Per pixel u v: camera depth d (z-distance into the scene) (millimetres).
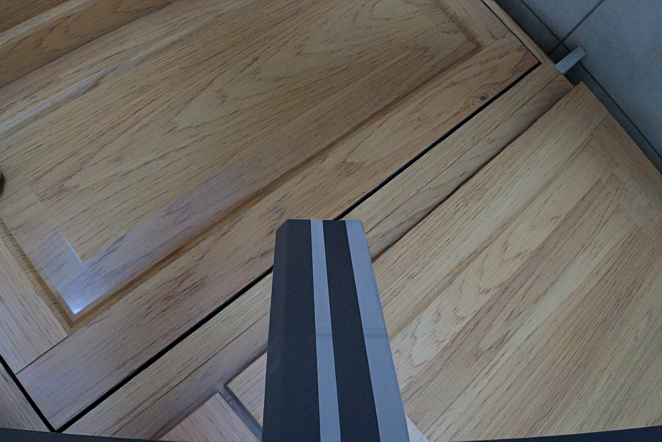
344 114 639
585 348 592
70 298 485
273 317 79
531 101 729
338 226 102
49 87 542
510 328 573
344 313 78
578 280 622
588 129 714
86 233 504
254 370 484
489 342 560
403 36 704
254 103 606
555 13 836
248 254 542
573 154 691
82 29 547
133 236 518
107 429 449
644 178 716
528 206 646
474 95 701
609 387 583
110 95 565
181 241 536
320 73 645
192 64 603
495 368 552
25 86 535
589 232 652
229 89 603
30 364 448
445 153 654
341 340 73
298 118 615
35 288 472
